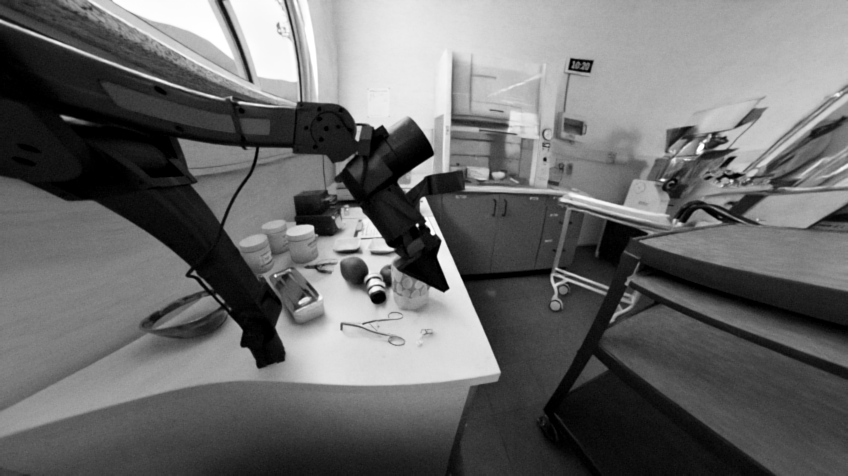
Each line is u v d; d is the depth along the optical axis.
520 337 1.584
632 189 2.112
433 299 0.576
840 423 0.541
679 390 0.538
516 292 2.093
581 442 0.769
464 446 0.909
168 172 0.245
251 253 0.601
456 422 0.467
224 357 0.363
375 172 0.267
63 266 0.357
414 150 0.268
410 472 0.608
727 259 0.450
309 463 0.505
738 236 0.588
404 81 2.006
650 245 0.518
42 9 0.346
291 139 0.234
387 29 1.772
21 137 0.185
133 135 0.229
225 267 0.275
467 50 1.918
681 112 2.389
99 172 0.202
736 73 2.304
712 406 0.518
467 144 2.241
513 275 2.339
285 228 0.768
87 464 0.366
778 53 2.291
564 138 2.295
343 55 1.824
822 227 3.223
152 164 0.229
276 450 0.456
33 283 0.343
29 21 0.377
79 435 0.336
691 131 1.831
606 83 2.151
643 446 0.780
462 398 0.415
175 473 0.425
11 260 0.333
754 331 0.379
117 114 0.194
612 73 2.117
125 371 0.349
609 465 0.725
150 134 0.247
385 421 0.432
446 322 0.503
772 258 0.460
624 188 2.745
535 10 1.824
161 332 0.356
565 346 1.458
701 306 0.429
